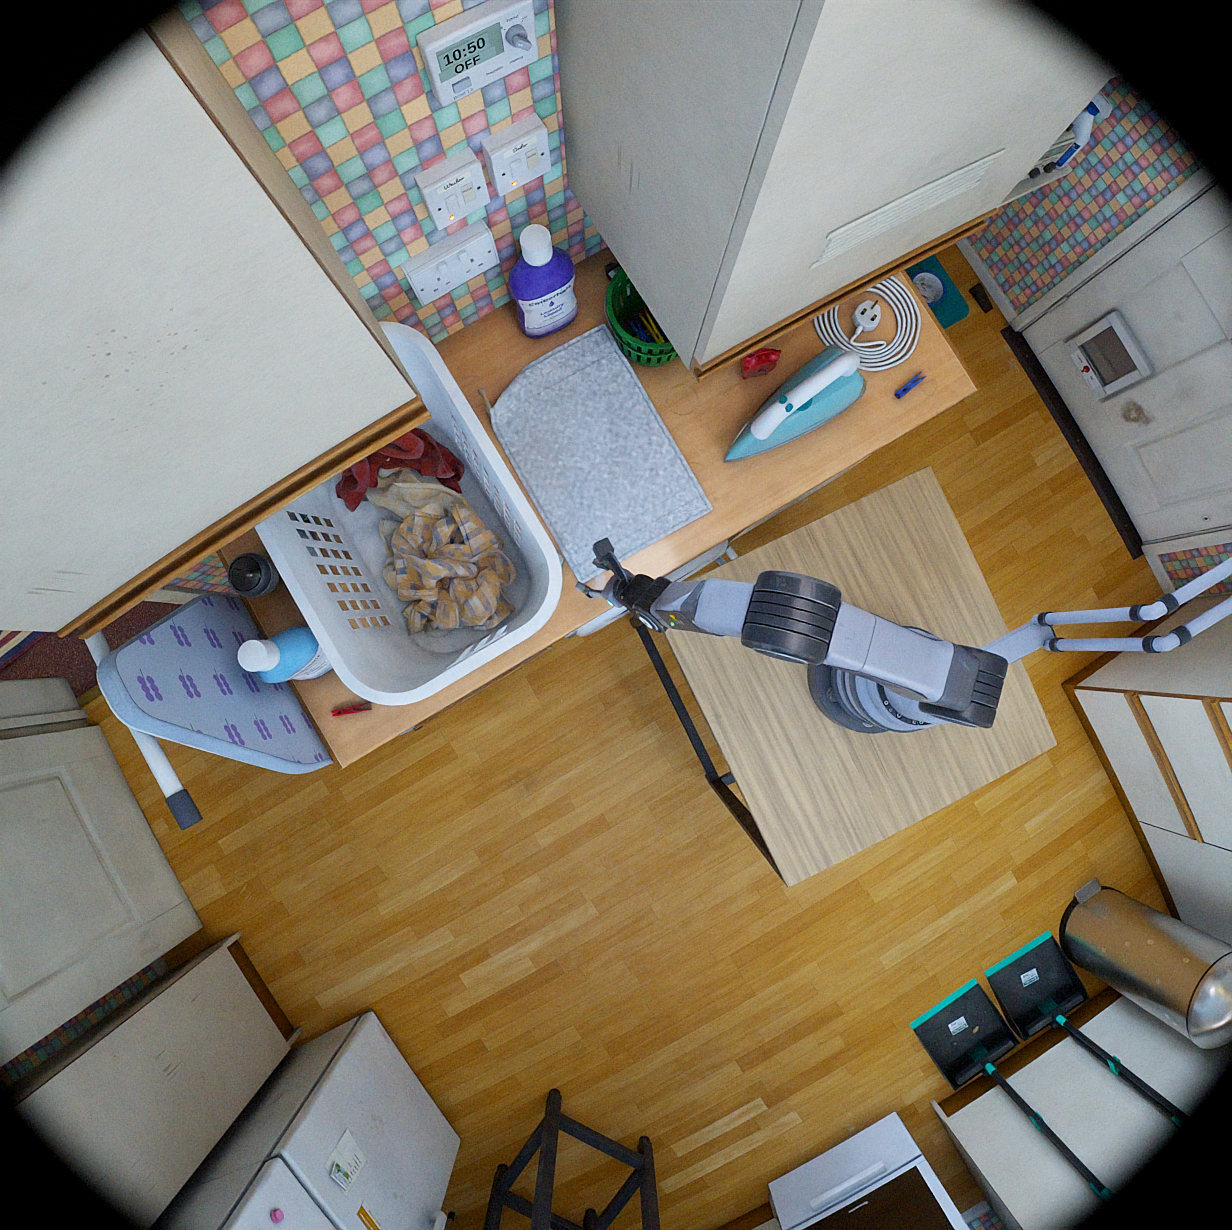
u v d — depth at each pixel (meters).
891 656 0.681
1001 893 2.084
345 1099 1.663
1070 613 0.900
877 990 2.077
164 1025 1.566
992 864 2.086
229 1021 1.783
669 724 2.097
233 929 2.081
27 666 2.100
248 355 0.484
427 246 0.950
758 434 1.134
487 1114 2.067
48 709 1.952
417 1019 2.074
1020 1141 1.696
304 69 0.580
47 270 0.311
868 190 0.658
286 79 0.579
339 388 0.600
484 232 0.954
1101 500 2.113
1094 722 1.947
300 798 2.091
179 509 0.627
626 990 2.077
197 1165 1.380
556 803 2.091
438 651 1.198
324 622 0.962
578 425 1.208
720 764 2.094
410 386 0.672
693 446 1.211
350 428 0.680
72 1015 1.443
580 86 0.731
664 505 1.204
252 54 0.531
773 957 2.079
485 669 1.201
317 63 0.582
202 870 2.085
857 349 1.209
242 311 0.438
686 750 2.095
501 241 1.036
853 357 1.079
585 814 2.090
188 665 0.903
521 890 2.085
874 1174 1.815
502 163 0.826
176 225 0.341
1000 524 2.111
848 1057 2.071
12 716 1.795
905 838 2.088
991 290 2.113
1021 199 1.790
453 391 0.961
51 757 1.822
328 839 2.088
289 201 0.471
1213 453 1.664
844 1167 1.916
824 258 0.780
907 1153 1.835
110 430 0.464
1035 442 2.118
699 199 0.651
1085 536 2.111
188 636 0.946
